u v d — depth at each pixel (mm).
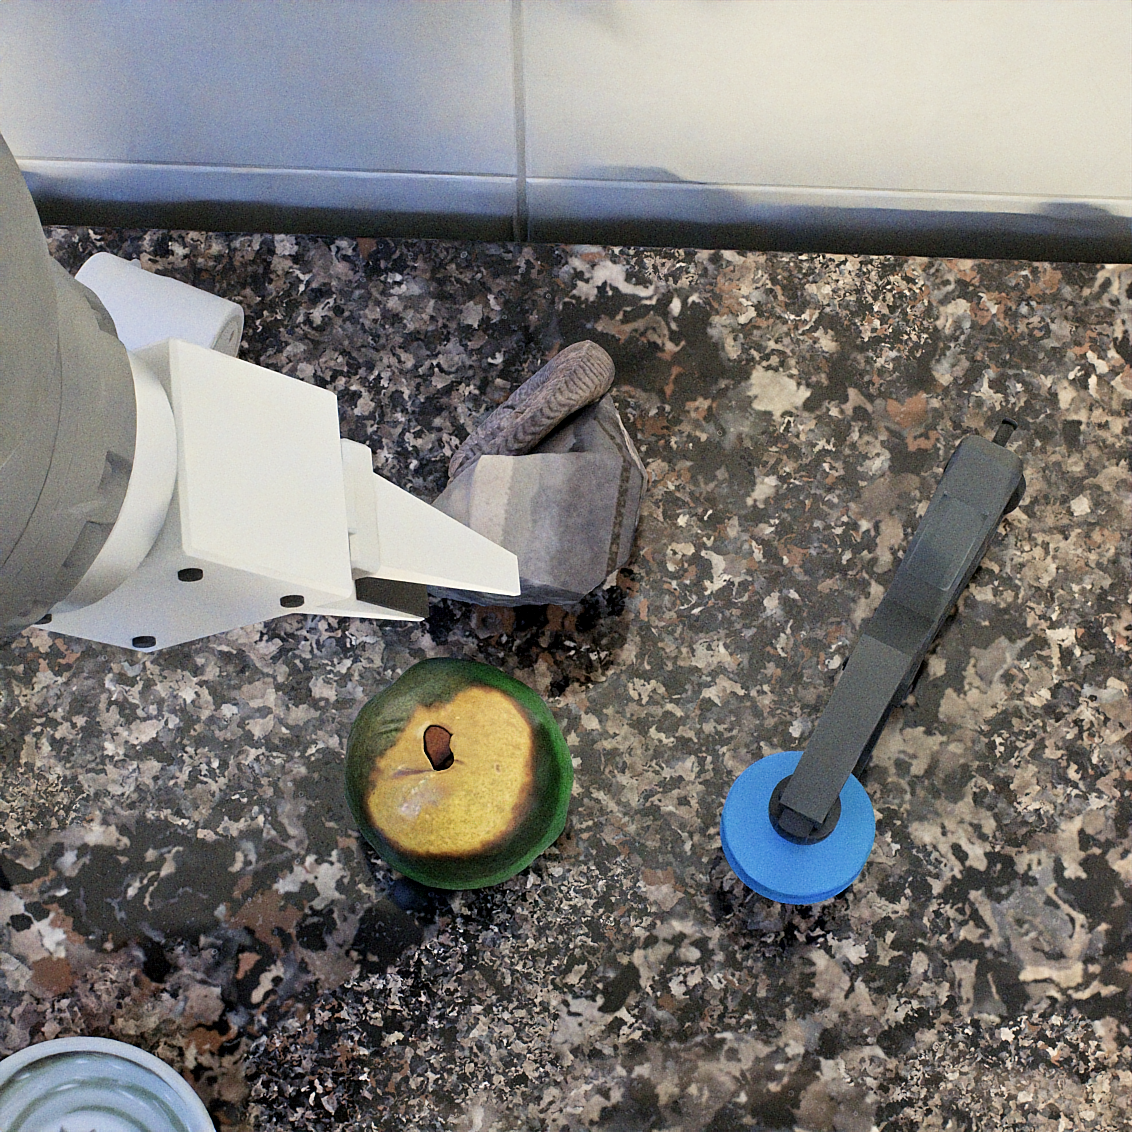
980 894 1116
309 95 1133
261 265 1184
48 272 640
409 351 1174
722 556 1152
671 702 1136
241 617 802
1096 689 1138
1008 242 1234
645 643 1142
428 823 1054
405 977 1107
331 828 1122
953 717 1135
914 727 1134
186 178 1206
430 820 1053
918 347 1175
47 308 633
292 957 1109
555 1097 1095
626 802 1125
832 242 1240
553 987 1106
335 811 1124
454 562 858
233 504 759
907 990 1106
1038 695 1137
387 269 1184
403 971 1108
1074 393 1170
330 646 1142
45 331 631
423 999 1105
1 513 678
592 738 1132
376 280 1183
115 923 1112
